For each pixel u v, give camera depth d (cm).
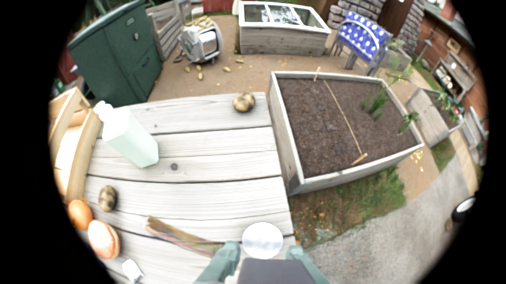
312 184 71.9
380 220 87.2
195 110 36.8
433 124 128.0
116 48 74.2
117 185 22.1
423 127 146.0
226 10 333.1
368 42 147.3
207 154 30.5
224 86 154.3
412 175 111.3
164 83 151.3
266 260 5.8
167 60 179.9
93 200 17.4
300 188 74.0
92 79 81.0
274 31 173.1
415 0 206.1
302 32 178.1
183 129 33.3
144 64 120.1
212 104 38.5
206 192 25.9
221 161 30.0
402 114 107.6
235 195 26.3
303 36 183.3
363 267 64.7
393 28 255.5
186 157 29.4
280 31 174.1
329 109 99.4
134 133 20.3
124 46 84.4
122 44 80.9
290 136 78.0
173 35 189.8
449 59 251.3
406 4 184.0
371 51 148.0
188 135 32.5
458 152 137.3
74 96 17.3
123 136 17.6
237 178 28.5
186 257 17.8
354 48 172.7
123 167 25.0
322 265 69.2
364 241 78.0
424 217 82.1
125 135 17.9
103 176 22.2
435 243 59.3
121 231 16.6
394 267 58.4
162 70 166.1
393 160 85.0
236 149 31.9
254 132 34.8
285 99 99.9
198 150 30.7
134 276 10.9
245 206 25.3
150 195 23.2
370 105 108.3
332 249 76.2
